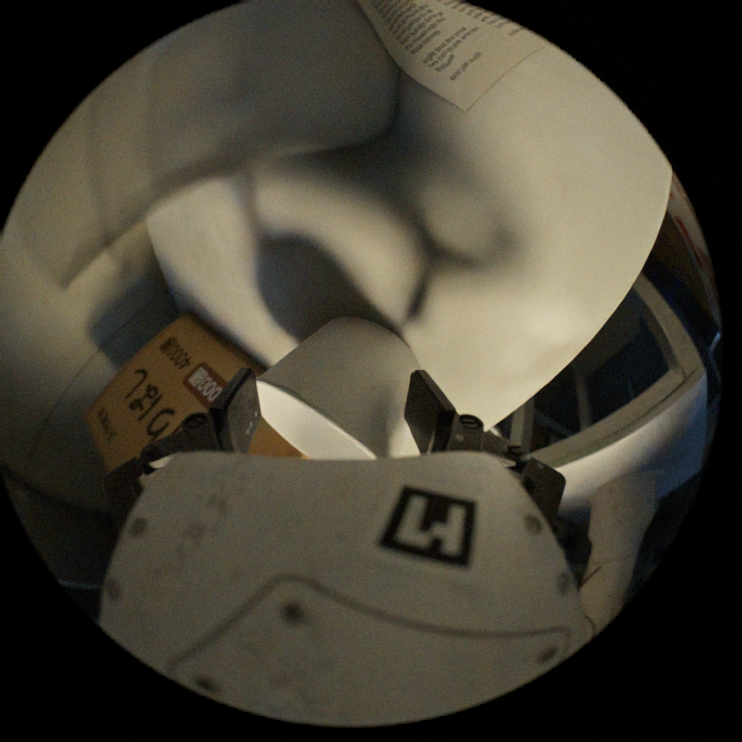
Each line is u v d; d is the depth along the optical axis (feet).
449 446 0.220
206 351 1.024
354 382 0.378
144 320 1.361
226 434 0.260
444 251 0.311
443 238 0.298
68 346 0.721
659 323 0.323
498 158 0.174
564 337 0.270
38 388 0.450
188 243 0.695
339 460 0.176
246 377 0.336
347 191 0.318
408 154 0.232
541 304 0.268
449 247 0.302
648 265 0.740
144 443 0.685
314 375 0.374
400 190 0.278
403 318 0.443
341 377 0.377
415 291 0.388
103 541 0.715
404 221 0.311
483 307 0.334
